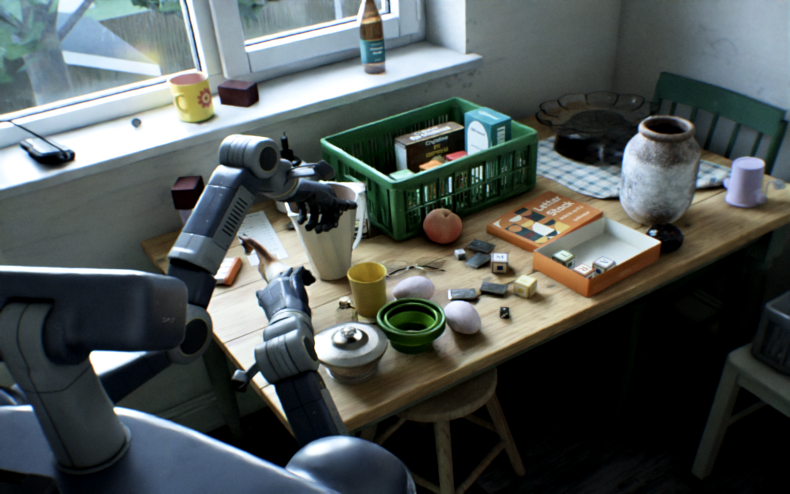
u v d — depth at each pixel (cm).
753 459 206.7
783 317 164.8
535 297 155.6
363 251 172.9
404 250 172.4
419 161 192.4
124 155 168.3
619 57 238.2
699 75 216.6
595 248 168.5
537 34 218.3
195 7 181.4
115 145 172.3
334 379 138.4
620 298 156.3
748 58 201.8
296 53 198.7
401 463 73.9
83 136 177.4
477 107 195.7
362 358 133.3
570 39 226.0
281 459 216.1
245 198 115.1
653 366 239.1
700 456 198.7
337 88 193.3
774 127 194.4
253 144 114.9
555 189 191.5
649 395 228.9
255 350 105.7
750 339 236.9
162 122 181.5
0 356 61.1
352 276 150.7
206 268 110.3
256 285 164.2
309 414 103.1
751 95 205.4
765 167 199.3
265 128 187.8
